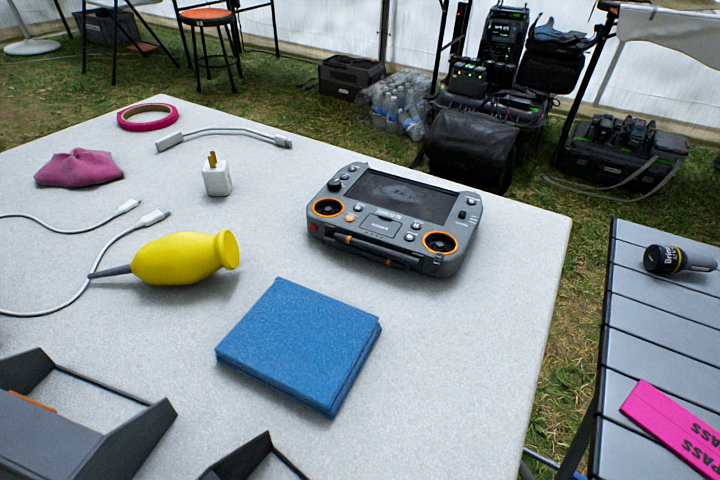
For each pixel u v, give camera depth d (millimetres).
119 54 3161
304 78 2876
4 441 228
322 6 2889
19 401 246
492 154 1671
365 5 2730
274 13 3015
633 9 1500
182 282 375
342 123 2317
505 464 279
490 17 1947
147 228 463
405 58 2807
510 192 1791
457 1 2435
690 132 2238
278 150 619
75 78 2693
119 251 432
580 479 751
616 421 307
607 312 390
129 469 259
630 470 280
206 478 217
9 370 288
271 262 427
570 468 545
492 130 1695
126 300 380
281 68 3038
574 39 1811
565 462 551
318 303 360
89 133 640
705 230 1643
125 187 526
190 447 281
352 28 2873
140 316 366
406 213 450
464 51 2584
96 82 2679
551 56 1904
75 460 222
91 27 3280
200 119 695
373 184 494
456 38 2328
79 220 470
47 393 307
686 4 1541
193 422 294
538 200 1770
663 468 281
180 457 276
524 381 329
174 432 288
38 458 222
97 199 503
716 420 310
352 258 436
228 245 380
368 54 2928
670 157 1701
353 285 405
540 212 516
